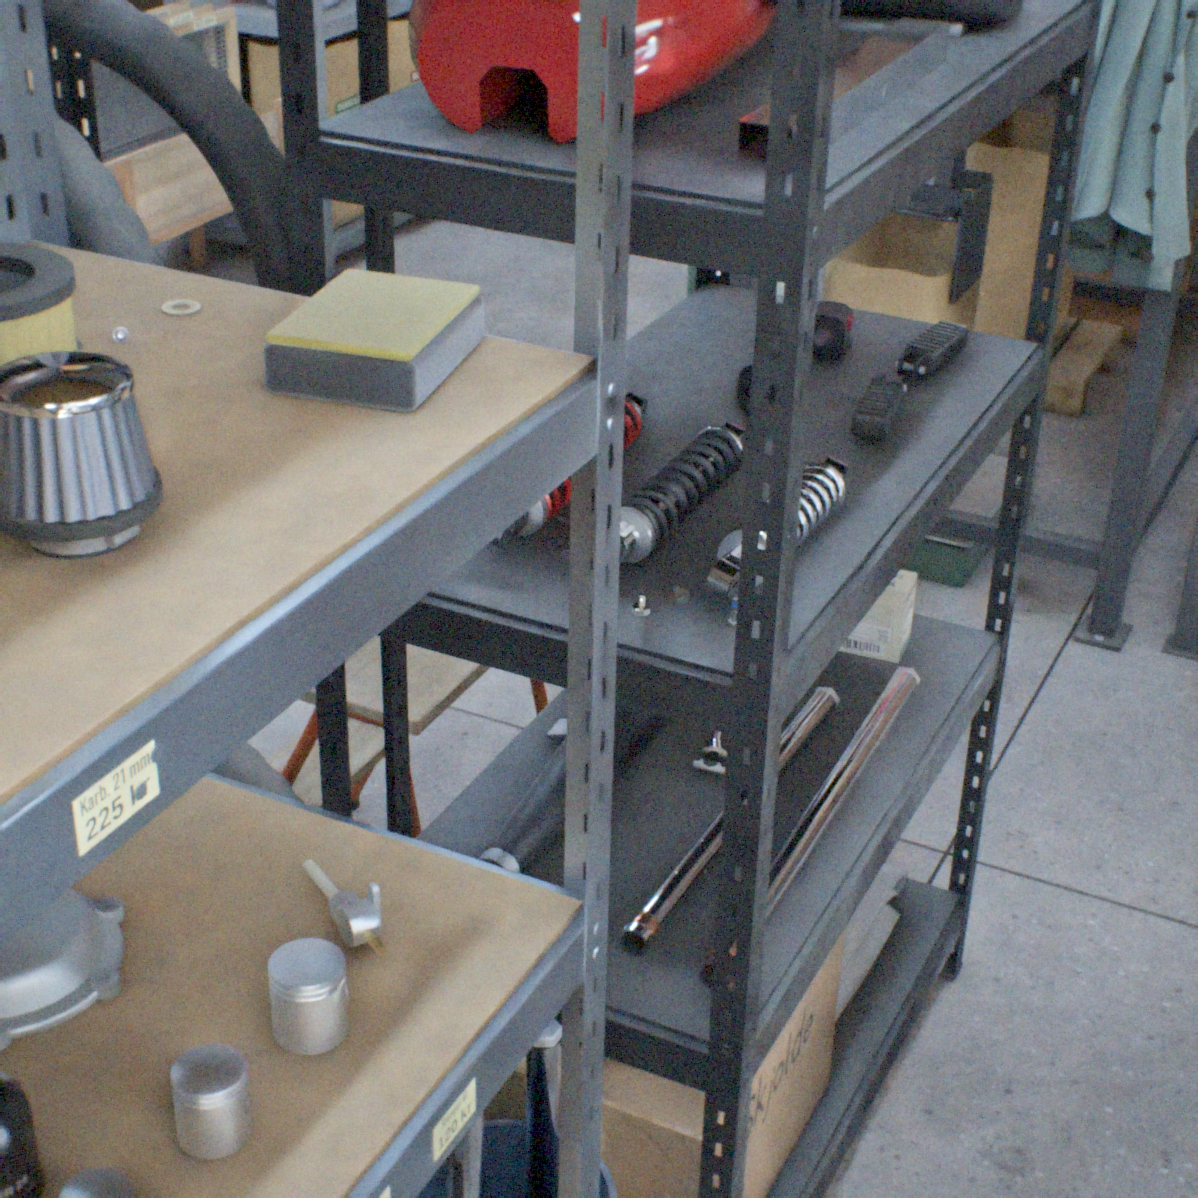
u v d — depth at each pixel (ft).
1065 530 12.952
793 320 4.606
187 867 4.389
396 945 4.163
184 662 2.664
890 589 7.696
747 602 5.019
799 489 4.917
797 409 4.747
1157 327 10.648
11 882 2.375
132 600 2.804
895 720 7.351
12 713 2.530
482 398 3.490
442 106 5.027
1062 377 14.509
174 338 3.716
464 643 5.532
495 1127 6.027
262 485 3.152
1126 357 15.763
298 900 4.292
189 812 4.577
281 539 2.984
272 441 3.305
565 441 3.558
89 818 2.486
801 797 6.976
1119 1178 7.799
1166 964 8.989
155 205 14.895
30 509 2.823
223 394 3.480
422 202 4.946
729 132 5.103
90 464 2.813
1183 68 9.566
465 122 5.021
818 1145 7.341
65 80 6.613
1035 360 7.296
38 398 2.762
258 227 5.462
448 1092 3.795
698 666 5.240
